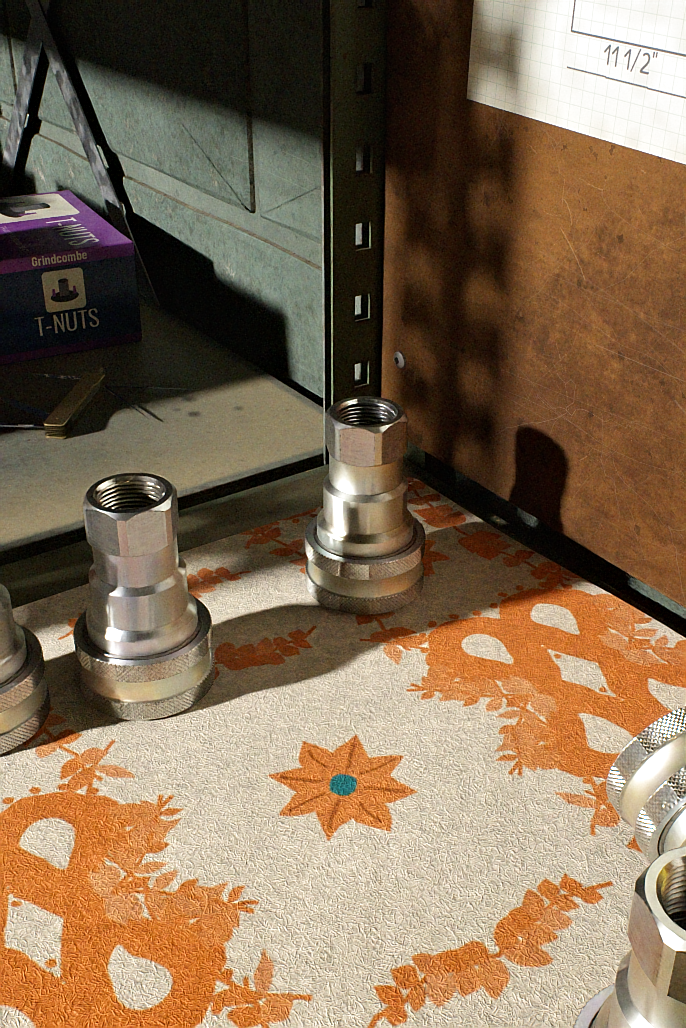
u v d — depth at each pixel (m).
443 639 0.498
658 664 0.483
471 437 0.588
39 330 0.767
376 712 0.456
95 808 0.411
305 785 0.421
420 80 0.543
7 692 0.424
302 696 0.465
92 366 0.767
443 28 0.521
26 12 0.957
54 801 0.414
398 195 0.582
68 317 0.772
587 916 0.370
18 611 0.516
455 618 0.512
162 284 0.887
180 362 0.773
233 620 0.510
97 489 0.434
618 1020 0.282
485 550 0.561
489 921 0.368
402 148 0.569
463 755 0.435
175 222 0.839
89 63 0.884
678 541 0.490
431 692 0.467
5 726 0.431
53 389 0.734
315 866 0.388
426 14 0.527
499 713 0.456
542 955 0.357
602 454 0.513
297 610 0.516
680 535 0.488
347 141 0.569
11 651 0.431
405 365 0.618
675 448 0.476
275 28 0.665
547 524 0.558
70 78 0.921
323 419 0.646
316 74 0.645
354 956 0.356
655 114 0.437
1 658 0.426
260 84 0.695
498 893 0.378
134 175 0.886
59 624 0.507
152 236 0.877
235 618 0.511
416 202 0.571
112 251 0.767
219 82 0.733
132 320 0.795
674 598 0.501
